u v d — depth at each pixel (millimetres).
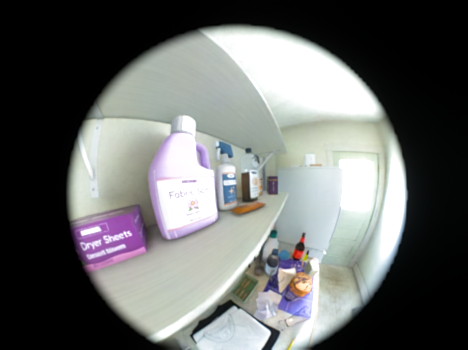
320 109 482
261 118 204
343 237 695
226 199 283
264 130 274
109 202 77
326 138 711
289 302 224
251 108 163
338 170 402
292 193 697
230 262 88
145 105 74
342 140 559
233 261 90
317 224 567
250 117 202
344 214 696
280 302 241
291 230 739
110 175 76
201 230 165
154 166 98
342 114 366
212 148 319
